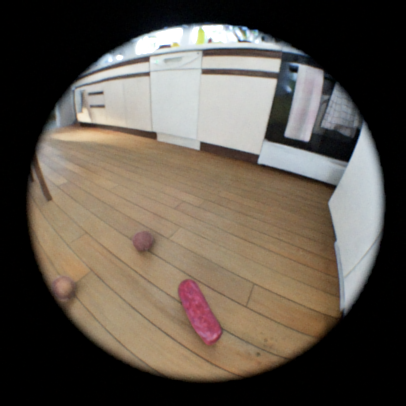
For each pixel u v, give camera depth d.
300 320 0.383
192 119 1.447
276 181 1.147
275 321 0.383
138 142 1.734
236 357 0.310
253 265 0.532
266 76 1.011
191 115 1.433
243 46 0.953
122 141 1.738
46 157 1.234
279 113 1.069
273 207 0.849
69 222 0.612
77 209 0.687
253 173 1.235
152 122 1.687
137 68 1.445
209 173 1.159
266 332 0.359
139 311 0.379
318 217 0.806
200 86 1.261
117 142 1.693
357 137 0.880
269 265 0.536
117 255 0.514
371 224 0.330
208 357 0.308
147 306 0.392
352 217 0.446
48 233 0.544
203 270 0.502
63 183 0.871
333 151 1.003
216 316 0.389
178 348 0.319
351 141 0.913
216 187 0.984
